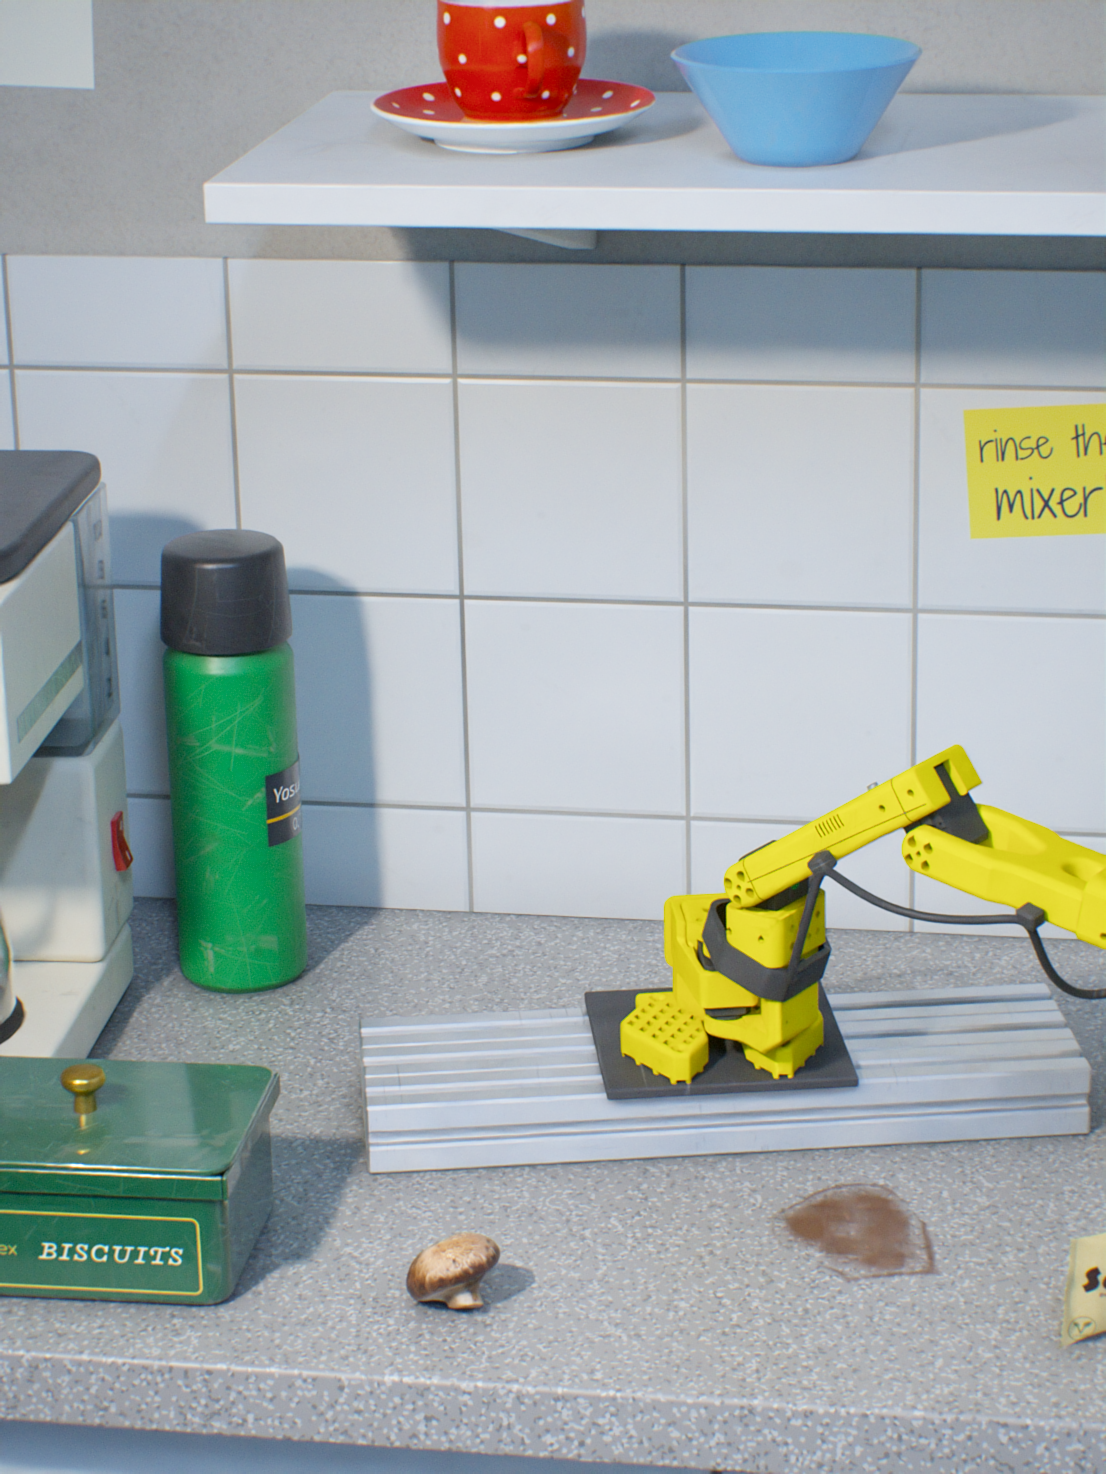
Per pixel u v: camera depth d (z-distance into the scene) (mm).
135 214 2231
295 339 2231
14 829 2133
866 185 1860
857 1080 1976
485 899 2331
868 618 2226
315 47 2178
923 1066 2001
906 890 2279
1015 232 1841
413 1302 1842
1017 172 1884
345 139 2020
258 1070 1921
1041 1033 2039
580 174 1905
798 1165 1980
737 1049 2013
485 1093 1980
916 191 1844
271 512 2270
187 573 2136
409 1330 1814
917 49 1916
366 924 2320
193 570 2133
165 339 2246
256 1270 1878
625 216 1872
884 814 1855
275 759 2178
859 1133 1995
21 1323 1830
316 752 2318
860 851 2276
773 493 2211
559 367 2208
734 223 1864
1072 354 2151
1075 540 2188
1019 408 2167
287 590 2168
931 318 2159
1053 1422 1718
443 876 2331
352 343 2226
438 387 2225
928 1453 1733
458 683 2286
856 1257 1876
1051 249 2141
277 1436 1792
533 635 2267
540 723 2285
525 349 2208
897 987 2207
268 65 2187
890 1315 1818
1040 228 1838
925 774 1844
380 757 2312
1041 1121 2002
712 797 2282
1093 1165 1972
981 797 2251
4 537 1963
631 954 2264
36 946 2156
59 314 2252
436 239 2204
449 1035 2054
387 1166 1978
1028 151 1940
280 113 2195
